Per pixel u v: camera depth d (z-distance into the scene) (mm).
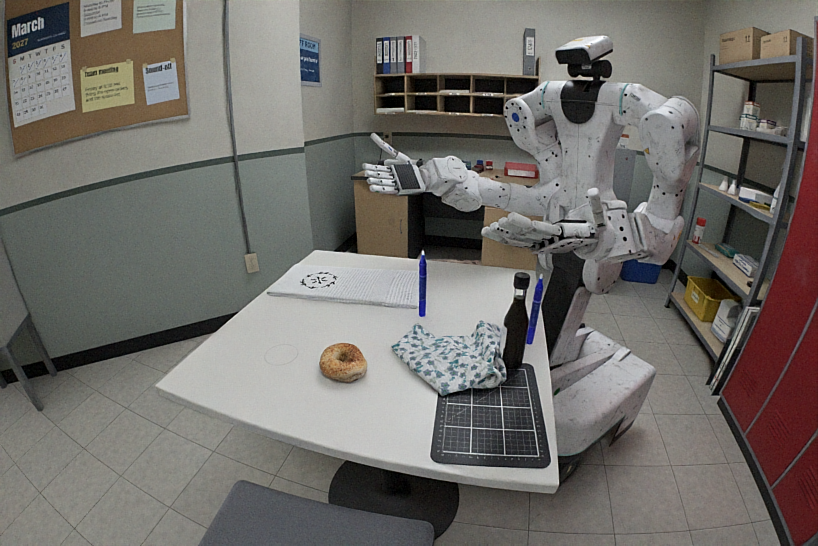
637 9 2026
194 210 1710
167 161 1544
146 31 1225
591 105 737
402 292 895
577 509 1008
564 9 2196
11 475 833
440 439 501
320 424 528
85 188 1348
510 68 2510
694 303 1908
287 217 2003
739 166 1711
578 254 561
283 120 1784
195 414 1399
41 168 1177
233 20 1434
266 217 1938
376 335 755
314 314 829
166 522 903
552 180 1001
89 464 1031
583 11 2162
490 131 2763
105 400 1382
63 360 1508
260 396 577
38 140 1115
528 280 579
